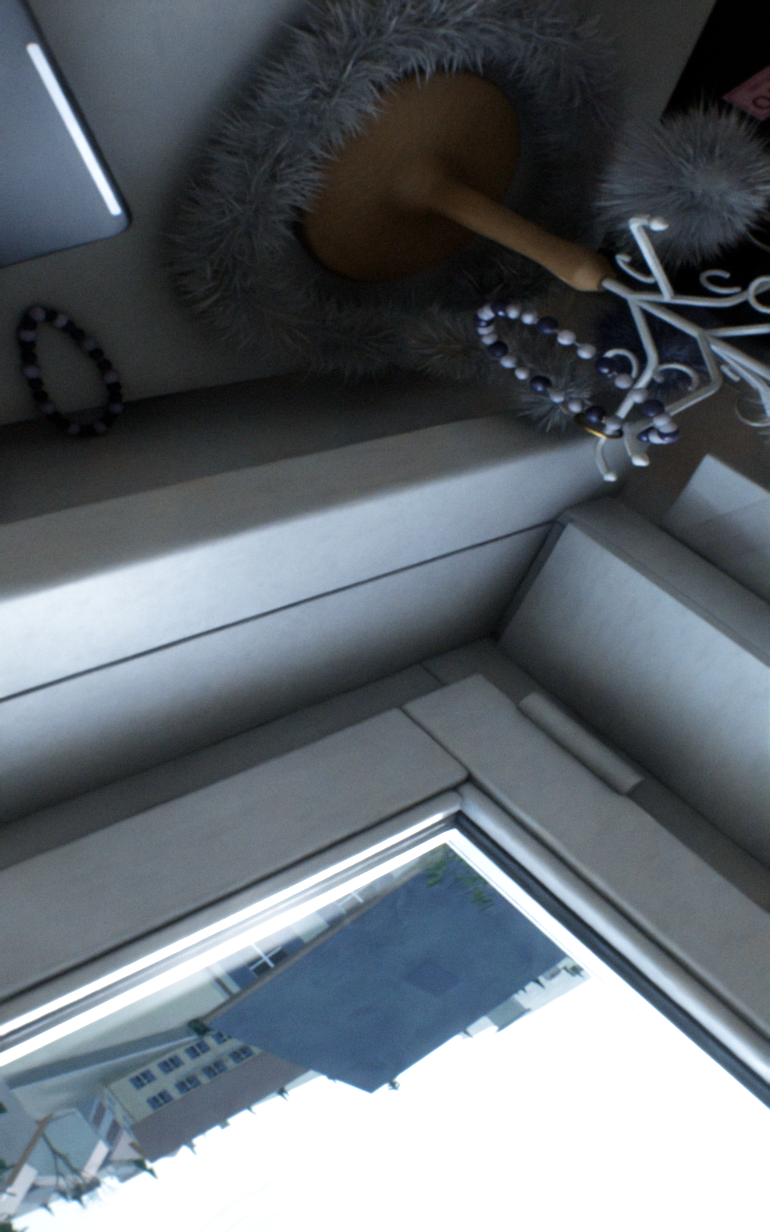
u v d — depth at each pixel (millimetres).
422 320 522
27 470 499
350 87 411
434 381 665
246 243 442
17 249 362
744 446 698
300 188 445
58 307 457
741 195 404
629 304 454
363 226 513
